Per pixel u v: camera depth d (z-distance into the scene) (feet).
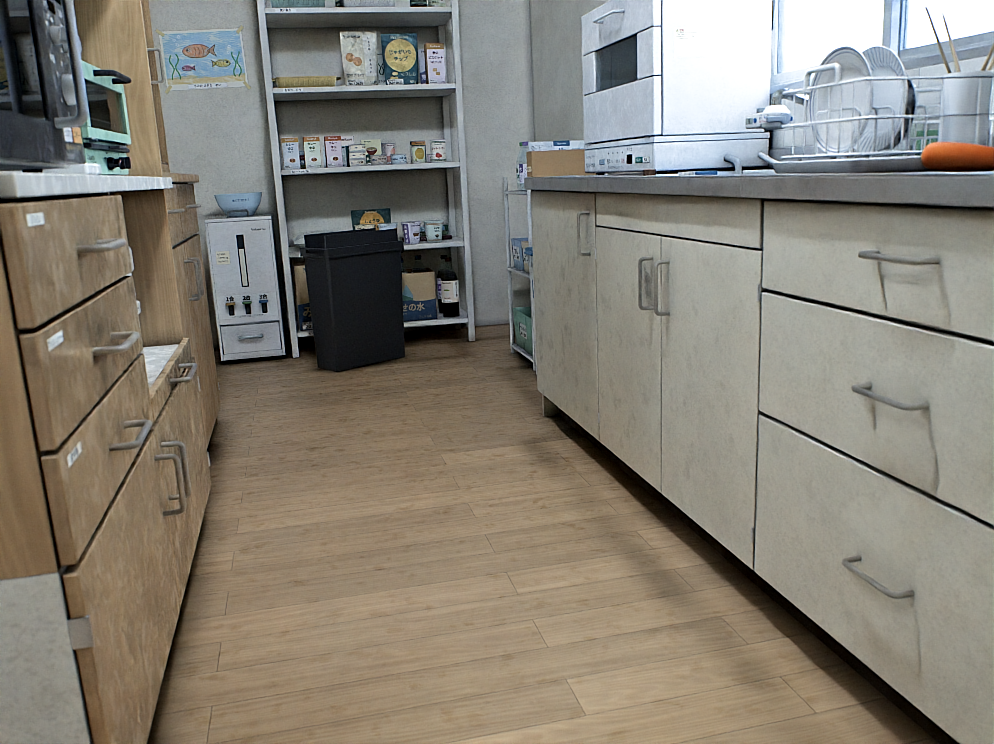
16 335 2.954
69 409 3.282
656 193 6.104
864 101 4.357
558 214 8.620
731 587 5.860
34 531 3.098
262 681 5.011
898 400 3.897
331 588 6.120
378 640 5.402
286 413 10.793
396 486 8.077
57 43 4.041
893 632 4.087
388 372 12.785
